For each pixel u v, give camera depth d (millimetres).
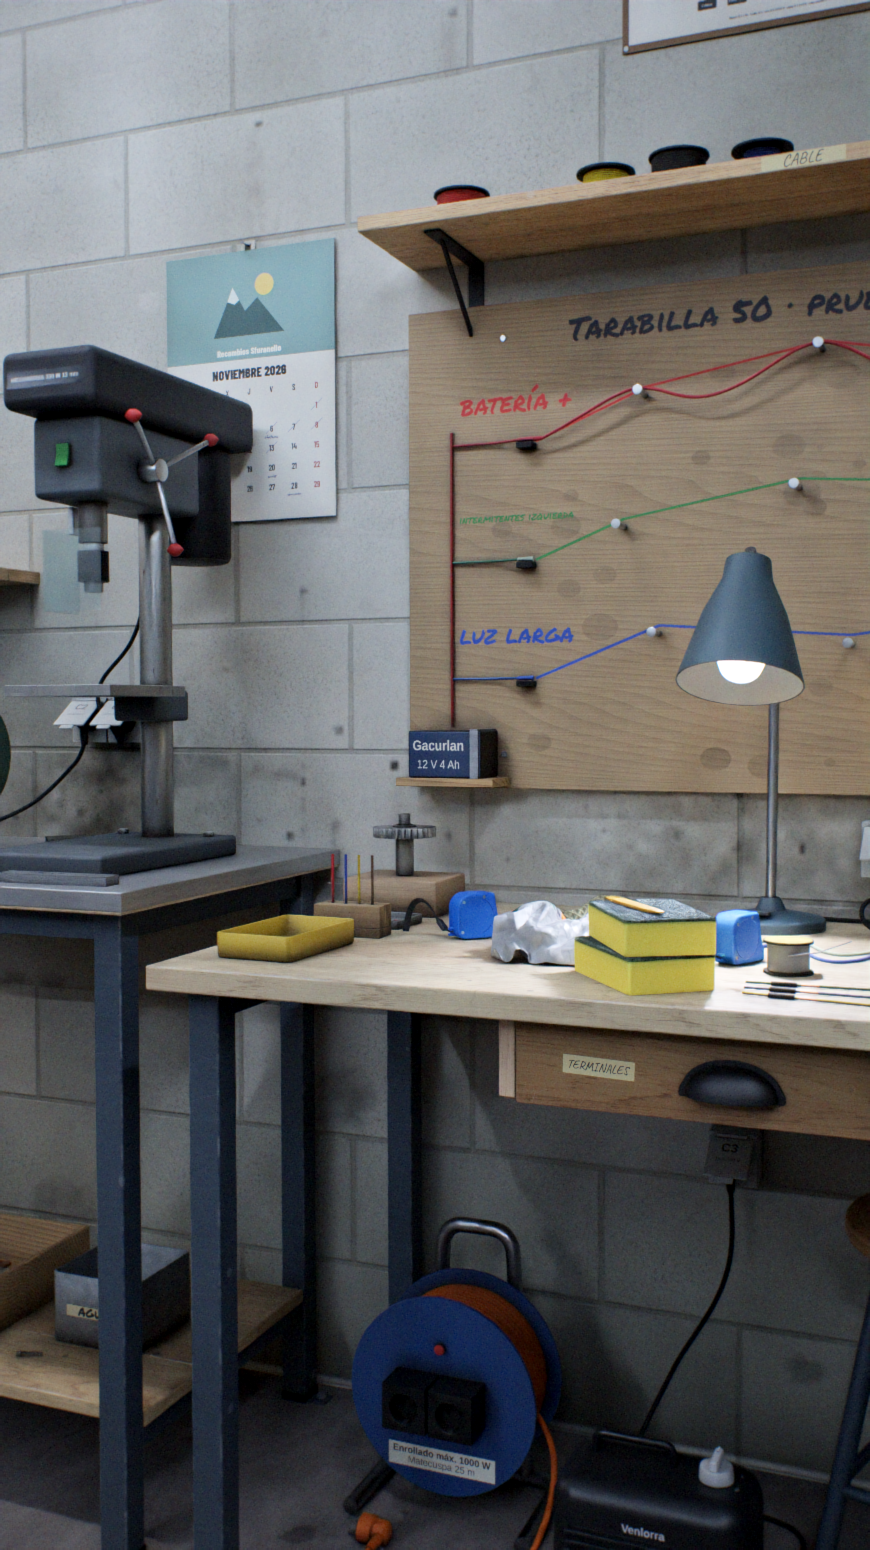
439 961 1656
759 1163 1998
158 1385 1918
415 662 2177
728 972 1581
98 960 1794
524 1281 2171
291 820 2295
